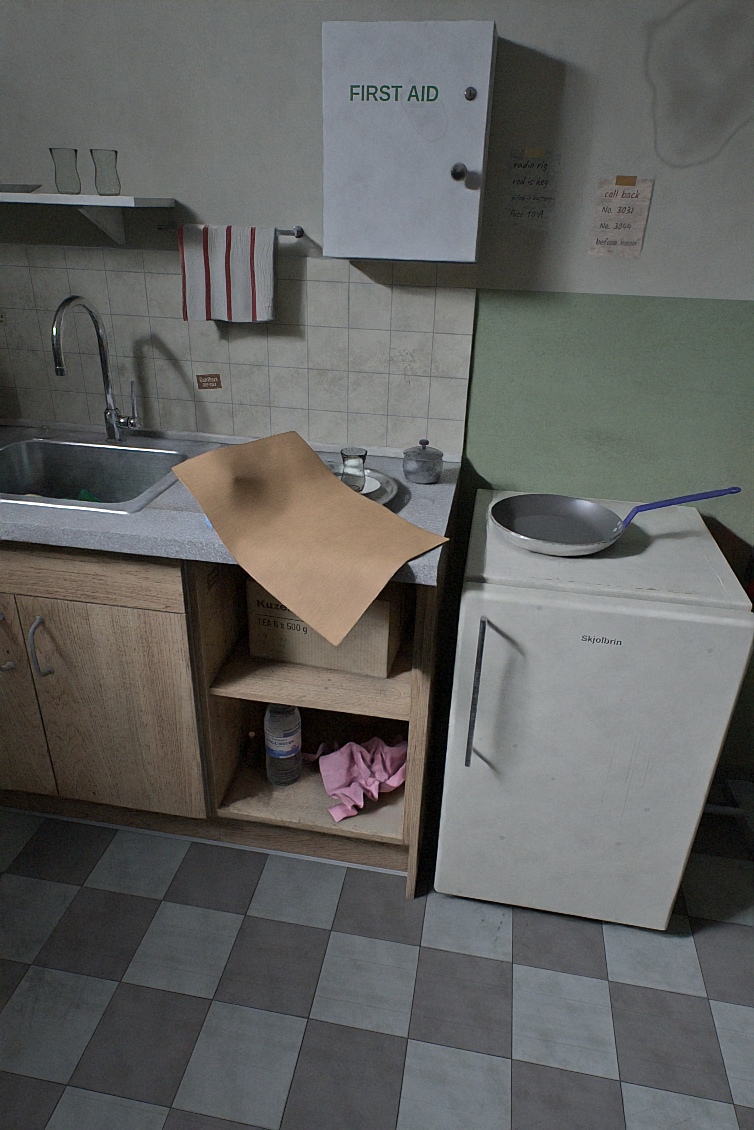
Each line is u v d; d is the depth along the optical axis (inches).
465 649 54.51
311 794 70.33
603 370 65.67
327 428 72.26
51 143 65.41
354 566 50.60
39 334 73.22
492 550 58.47
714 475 68.05
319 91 59.99
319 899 67.56
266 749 70.03
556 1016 58.46
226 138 62.74
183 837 73.24
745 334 62.39
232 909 66.36
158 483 63.00
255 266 64.32
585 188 59.71
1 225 69.43
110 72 62.08
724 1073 55.01
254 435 73.95
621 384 65.93
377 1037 56.59
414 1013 58.34
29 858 70.85
